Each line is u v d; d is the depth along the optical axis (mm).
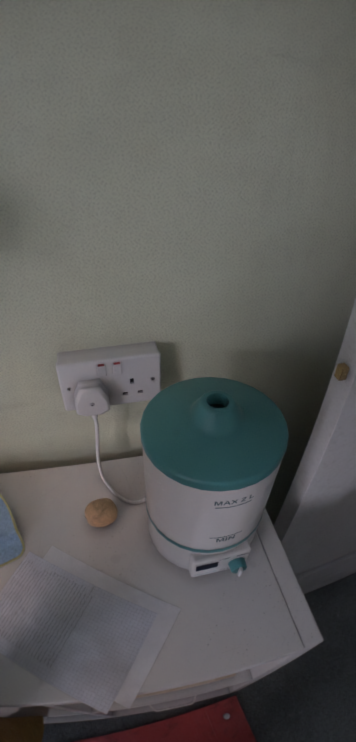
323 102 381
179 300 509
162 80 339
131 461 638
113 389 532
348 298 574
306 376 659
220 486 340
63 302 472
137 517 546
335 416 469
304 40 330
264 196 445
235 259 491
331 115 393
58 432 604
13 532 495
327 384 687
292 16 311
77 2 269
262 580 460
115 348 523
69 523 532
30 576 454
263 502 408
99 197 404
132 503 563
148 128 369
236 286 516
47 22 276
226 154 404
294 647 379
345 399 444
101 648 380
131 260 460
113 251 447
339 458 530
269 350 601
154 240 451
